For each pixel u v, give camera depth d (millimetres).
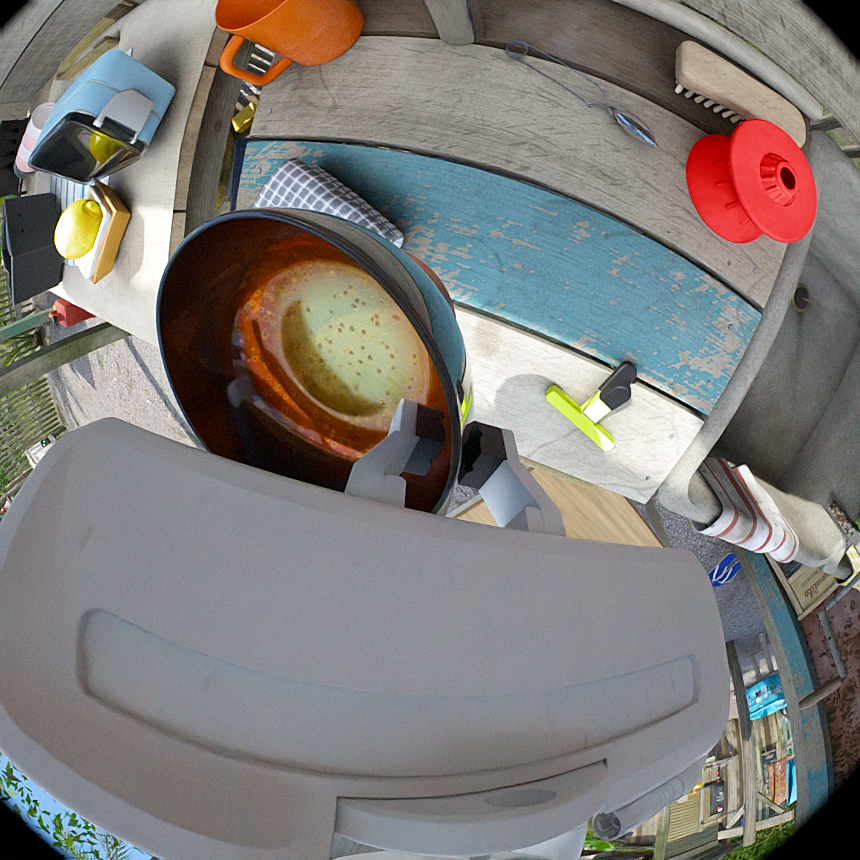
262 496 59
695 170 190
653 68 155
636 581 72
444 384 73
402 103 250
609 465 370
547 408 362
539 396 359
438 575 60
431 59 217
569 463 385
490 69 210
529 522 87
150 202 283
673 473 352
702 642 61
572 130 223
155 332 374
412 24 195
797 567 659
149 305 355
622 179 231
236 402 154
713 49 106
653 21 118
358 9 179
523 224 283
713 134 167
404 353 133
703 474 408
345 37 200
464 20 158
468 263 316
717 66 102
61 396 2590
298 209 68
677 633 63
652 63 152
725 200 177
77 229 234
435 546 64
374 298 123
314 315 137
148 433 58
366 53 223
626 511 537
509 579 64
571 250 280
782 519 359
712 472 421
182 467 56
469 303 335
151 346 1604
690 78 124
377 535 62
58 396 2643
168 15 138
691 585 77
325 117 271
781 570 733
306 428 170
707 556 1204
